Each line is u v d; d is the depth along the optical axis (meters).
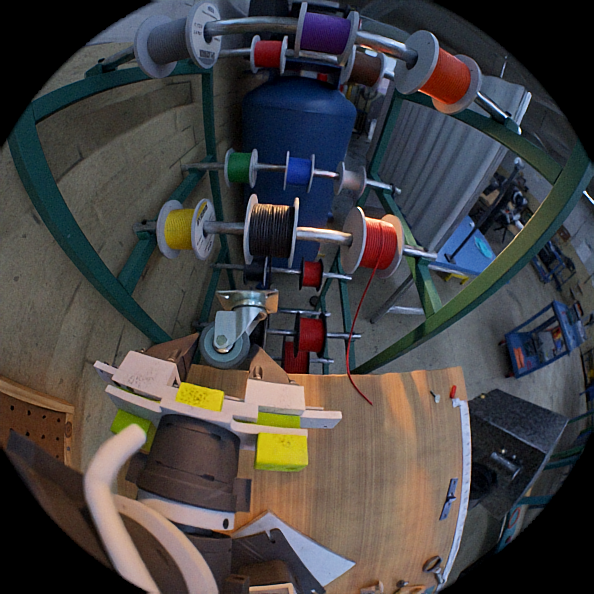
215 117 0.525
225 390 0.324
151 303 0.402
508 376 1.245
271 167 0.433
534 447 0.298
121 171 0.226
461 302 0.224
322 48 0.094
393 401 0.341
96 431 0.187
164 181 0.370
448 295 1.736
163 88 0.222
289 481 0.252
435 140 0.667
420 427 0.312
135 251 0.276
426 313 0.300
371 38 0.074
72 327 0.176
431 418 0.322
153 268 0.398
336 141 0.661
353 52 0.175
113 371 0.115
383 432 0.308
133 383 0.106
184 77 0.262
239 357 0.183
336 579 0.122
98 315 0.234
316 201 0.897
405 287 1.061
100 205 0.204
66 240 0.122
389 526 0.197
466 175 0.538
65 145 0.096
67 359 0.161
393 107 0.352
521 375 1.087
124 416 0.102
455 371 0.382
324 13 0.205
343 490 0.247
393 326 1.474
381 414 0.326
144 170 0.288
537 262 2.744
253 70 0.227
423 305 0.310
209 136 0.444
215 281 0.736
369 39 0.076
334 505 0.230
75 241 0.136
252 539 0.167
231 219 1.064
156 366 0.125
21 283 0.087
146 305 0.381
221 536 0.057
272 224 0.266
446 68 0.070
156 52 0.066
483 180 0.466
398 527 0.193
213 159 0.501
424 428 0.311
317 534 0.195
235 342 0.188
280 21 0.066
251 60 0.199
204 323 0.623
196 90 0.339
